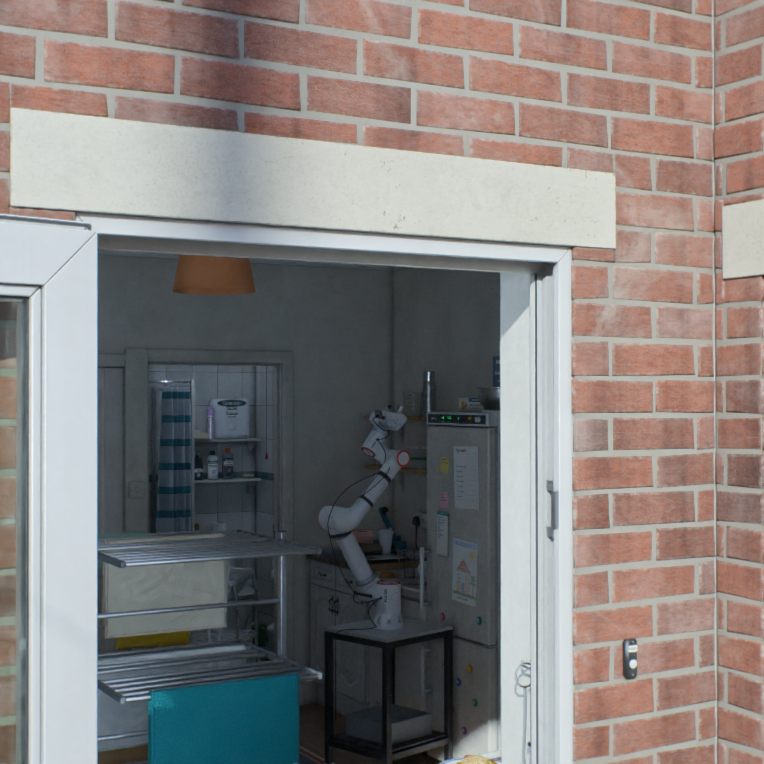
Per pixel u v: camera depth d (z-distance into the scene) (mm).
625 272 2517
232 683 3991
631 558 2518
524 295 2577
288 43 2159
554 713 2472
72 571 1848
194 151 2067
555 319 2454
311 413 7577
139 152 2021
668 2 2580
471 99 2340
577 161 2461
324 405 7620
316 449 7591
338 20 2206
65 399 1844
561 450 2445
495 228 2359
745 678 2554
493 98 2368
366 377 7764
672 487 2575
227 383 9571
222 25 2097
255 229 2133
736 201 2580
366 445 6092
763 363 2527
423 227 2281
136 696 3844
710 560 2624
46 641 1820
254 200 2119
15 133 1925
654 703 2545
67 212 1969
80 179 1974
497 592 5864
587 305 2469
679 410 2582
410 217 2268
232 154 2100
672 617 2568
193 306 7216
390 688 5758
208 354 7240
